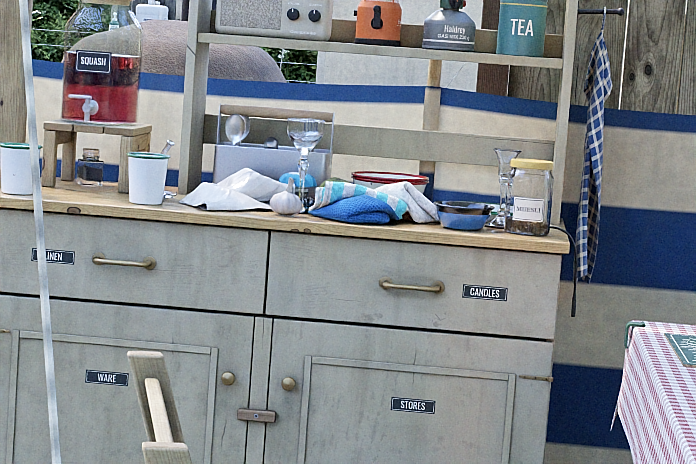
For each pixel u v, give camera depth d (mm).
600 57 3695
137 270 3459
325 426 3457
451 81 8384
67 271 3472
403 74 8870
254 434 3471
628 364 3109
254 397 3464
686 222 3843
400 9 3738
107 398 3491
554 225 3670
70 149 3850
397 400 3439
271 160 3729
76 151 3994
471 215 3432
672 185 3838
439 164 3900
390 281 3414
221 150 3737
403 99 3901
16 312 3490
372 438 3451
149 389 1882
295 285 3434
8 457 3518
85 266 3468
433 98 3873
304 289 3433
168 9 12849
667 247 3851
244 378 3462
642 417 2737
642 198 3844
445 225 3461
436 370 3422
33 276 3480
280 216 3459
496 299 3401
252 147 3850
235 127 3740
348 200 3432
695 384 2654
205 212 3433
